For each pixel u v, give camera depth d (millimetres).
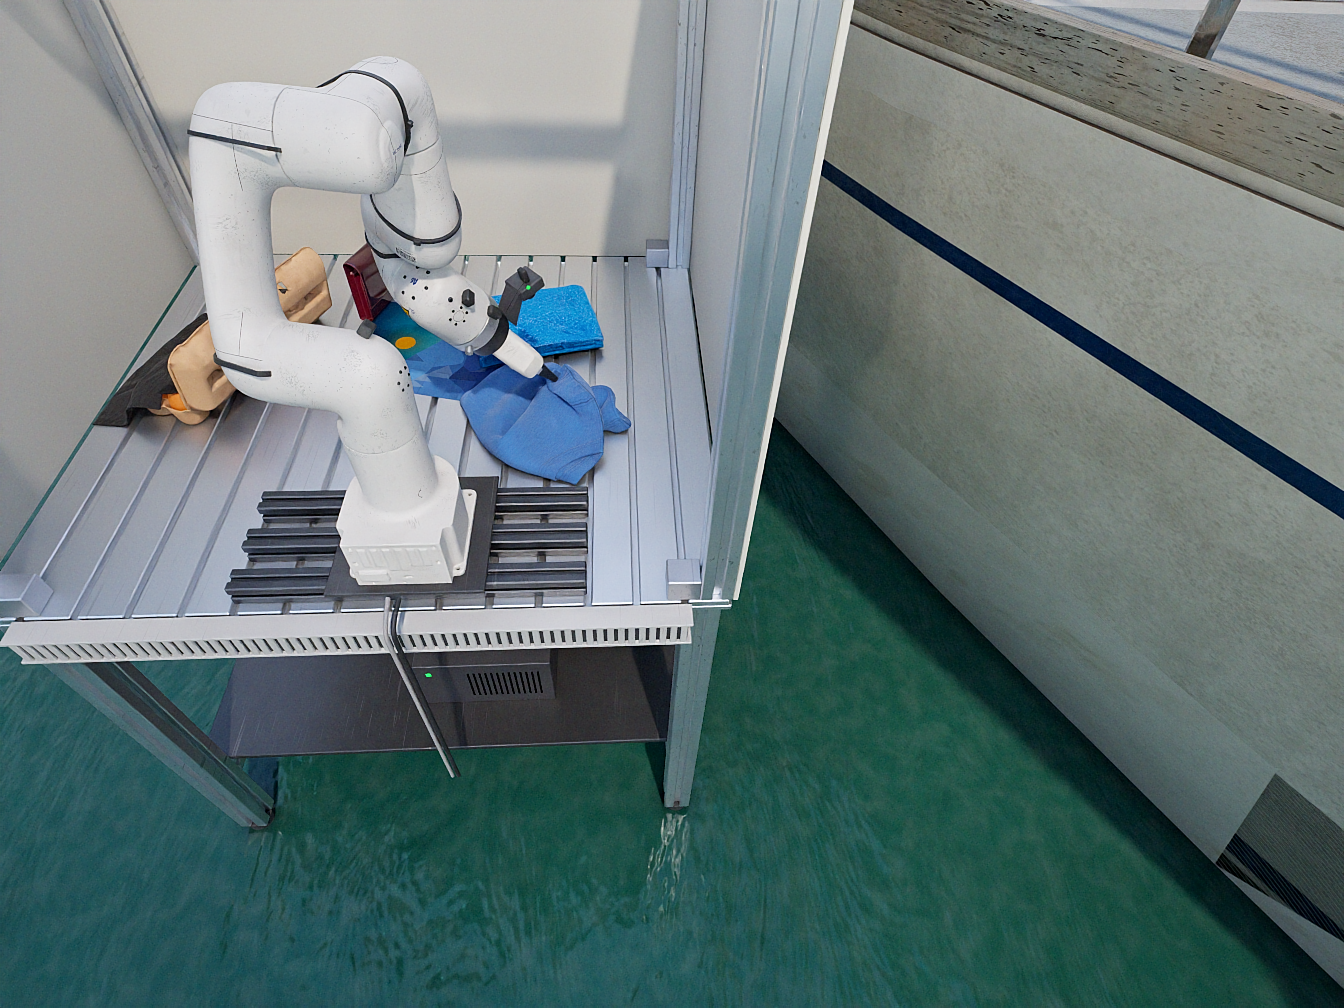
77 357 1020
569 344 1165
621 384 1147
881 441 1548
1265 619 920
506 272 1332
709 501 795
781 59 449
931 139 940
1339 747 939
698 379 1163
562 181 1270
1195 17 852
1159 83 684
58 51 994
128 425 1046
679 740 1227
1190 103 669
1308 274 654
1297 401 726
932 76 884
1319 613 846
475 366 1160
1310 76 723
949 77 864
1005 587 1478
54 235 982
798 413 1989
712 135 1017
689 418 1104
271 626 852
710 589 877
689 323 1257
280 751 1293
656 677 1415
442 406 1098
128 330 1127
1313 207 629
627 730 1344
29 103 944
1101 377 923
